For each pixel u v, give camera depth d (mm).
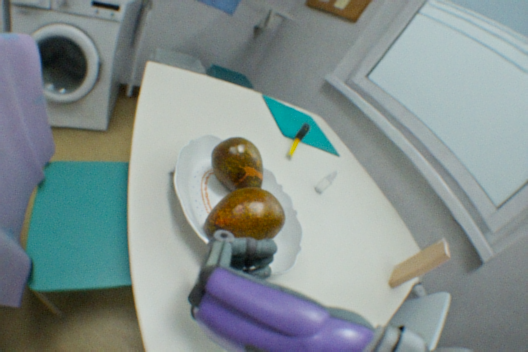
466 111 617
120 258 383
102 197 448
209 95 516
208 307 93
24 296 374
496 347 325
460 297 499
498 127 505
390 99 901
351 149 980
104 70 816
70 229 347
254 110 594
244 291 86
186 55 1444
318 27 1154
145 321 142
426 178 652
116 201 467
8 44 152
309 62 1223
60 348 354
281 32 1474
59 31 518
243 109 559
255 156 271
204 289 94
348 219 445
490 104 524
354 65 1071
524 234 351
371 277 345
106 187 473
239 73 1679
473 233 487
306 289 260
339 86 995
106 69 818
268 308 80
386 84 935
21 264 200
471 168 609
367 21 865
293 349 71
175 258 203
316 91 1174
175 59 1355
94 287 308
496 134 515
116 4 597
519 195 424
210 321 90
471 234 493
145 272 174
